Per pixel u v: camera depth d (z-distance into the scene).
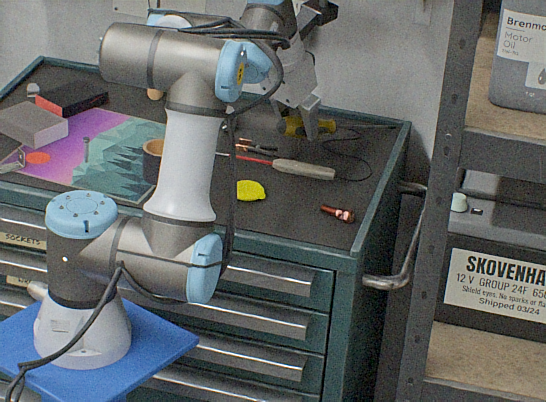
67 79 2.224
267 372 1.883
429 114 2.191
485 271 1.932
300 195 1.928
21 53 2.342
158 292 1.571
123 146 2.020
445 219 1.733
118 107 2.142
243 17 1.764
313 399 1.928
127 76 1.552
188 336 1.714
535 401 1.842
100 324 1.623
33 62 2.255
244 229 1.832
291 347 1.902
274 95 1.928
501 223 1.902
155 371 1.652
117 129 2.069
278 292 1.853
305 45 2.140
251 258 1.835
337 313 1.847
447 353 1.929
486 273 1.933
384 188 1.949
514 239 1.892
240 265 1.817
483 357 1.926
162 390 1.951
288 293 1.850
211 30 1.599
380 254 2.064
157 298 1.578
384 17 2.130
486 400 1.856
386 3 2.118
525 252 1.900
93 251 1.564
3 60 2.358
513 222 1.907
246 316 1.845
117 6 2.245
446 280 1.957
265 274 1.804
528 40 1.676
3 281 1.976
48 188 1.889
